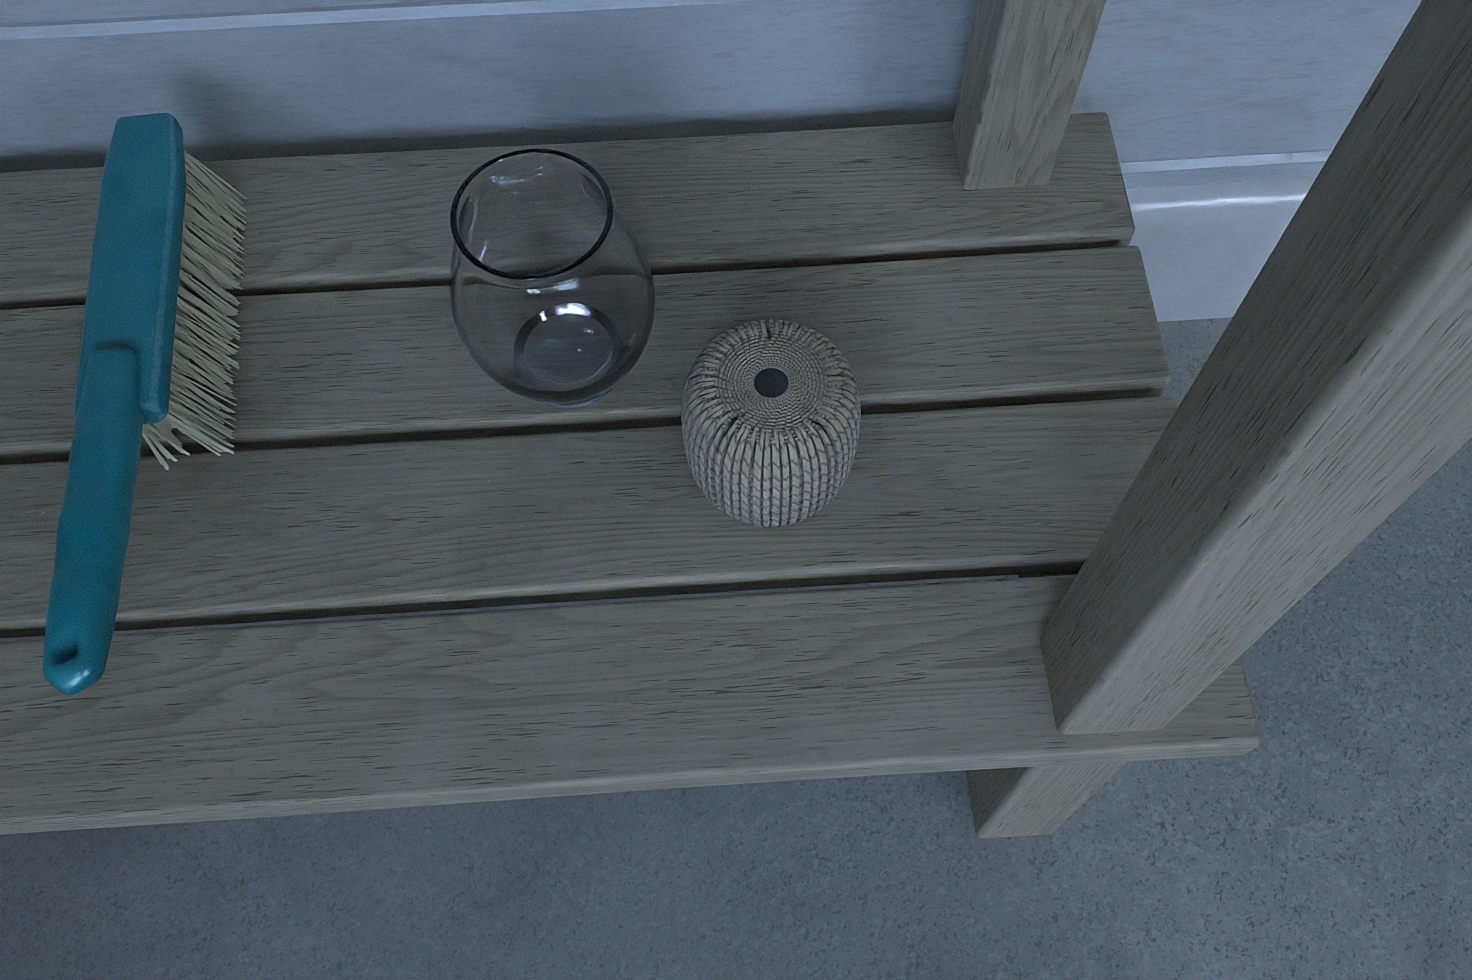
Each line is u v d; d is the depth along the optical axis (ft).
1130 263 2.008
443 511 1.828
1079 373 1.919
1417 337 0.813
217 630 1.753
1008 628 1.739
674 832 2.331
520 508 1.829
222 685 1.717
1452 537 2.577
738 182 2.091
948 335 1.953
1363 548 2.568
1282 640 2.484
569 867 2.306
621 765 1.661
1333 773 2.368
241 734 1.686
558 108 2.186
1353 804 2.342
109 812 1.644
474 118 2.196
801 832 2.329
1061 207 2.059
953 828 2.329
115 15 1.953
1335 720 2.412
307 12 1.981
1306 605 2.515
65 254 2.039
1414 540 2.575
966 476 1.844
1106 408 1.892
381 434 1.915
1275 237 2.561
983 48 1.874
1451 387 0.876
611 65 2.105
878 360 1.934
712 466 1.670
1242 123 2.331
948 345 1.945
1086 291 1.985
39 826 1.660
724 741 1.673
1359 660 2.464
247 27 1.990
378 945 2.252
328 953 2.247
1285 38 2.148
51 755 1.677
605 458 1.864
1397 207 0.778
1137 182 2.460
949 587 1.767
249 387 1.925
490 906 2.278
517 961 2.237
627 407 1.903
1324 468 0.980
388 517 1.825
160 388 1.710
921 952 2.236
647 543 1.802
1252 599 1.239
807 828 2.332
